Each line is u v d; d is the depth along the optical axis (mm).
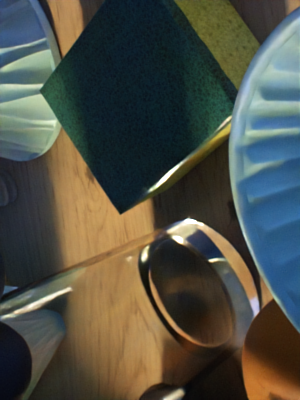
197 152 335
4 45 416
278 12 313
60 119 385
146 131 342
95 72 353
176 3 311
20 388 204
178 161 335
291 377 297
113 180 371
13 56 417
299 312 238
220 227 376
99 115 361
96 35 343
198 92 311
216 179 368
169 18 309
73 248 475
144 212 414
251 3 322
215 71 304
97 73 352
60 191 465
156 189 366
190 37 306
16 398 205
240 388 403
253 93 224
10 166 497
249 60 314
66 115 380
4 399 201
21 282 534
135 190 362
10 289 490
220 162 363
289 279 240
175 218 398
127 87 341
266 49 213
